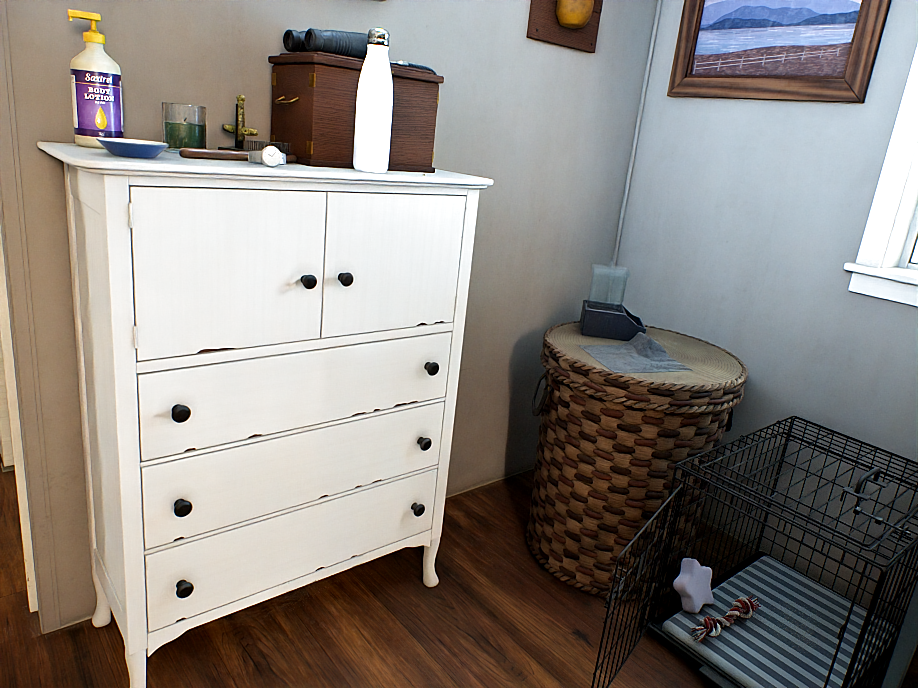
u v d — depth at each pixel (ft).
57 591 4.821
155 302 3.613
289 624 5.200
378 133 4.159
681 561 5.998
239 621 5.176
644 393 5.193
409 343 4.837
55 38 3.874
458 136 5.912
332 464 4.713
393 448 5.040
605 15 6.621
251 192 3.771
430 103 4.700
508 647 5.205
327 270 4.230
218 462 4.138
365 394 4.717
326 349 4.405
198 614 4.385
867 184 5.726
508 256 6.747
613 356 5.667
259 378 4.148
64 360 4.408
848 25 5.675
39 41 3.831
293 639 5.055
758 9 6.241
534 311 7.246
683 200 7.098
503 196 6.464
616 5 6.677
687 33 6.767
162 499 3.974
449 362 5.154
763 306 6.548
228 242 3.771
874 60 5.558
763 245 6.483
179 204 3.543
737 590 5.943
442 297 4.909
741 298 6.715
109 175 3.293
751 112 6.434
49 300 4.249
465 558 6.235
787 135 6.197
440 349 5.049
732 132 6.601
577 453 5.676
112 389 3.654
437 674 4.874
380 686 4.717
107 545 4.408
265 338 4.093
